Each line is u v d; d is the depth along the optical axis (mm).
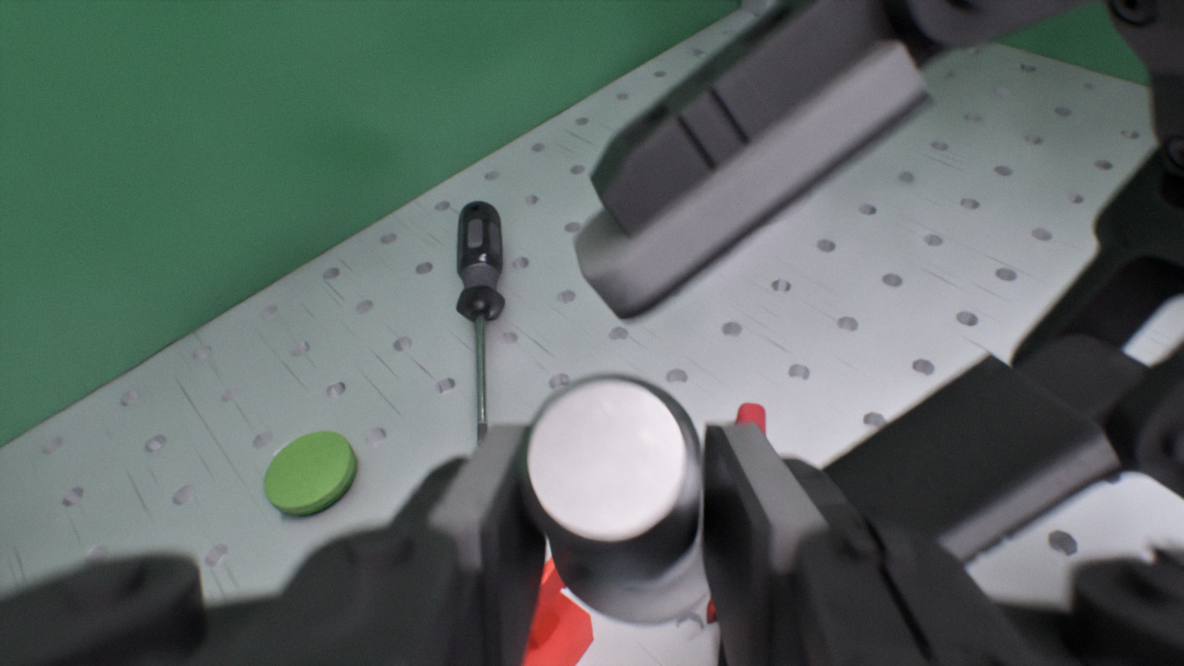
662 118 69
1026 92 556
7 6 318
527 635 78
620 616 104
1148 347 381
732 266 458
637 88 621
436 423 398
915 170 504
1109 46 548
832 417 373
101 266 407
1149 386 82
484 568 61
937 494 89
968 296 419
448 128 532
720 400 388
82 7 338
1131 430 82
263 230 468
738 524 68
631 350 419
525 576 77
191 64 386
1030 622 51
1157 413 80
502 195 536
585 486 68
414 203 541
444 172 551
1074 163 491
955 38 61
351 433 399
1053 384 92
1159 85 85
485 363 403
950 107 553
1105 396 86
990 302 414
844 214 480
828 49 65
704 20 677
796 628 52
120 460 403
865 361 395
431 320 454
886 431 103
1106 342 99
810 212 485
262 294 489
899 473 96
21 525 380
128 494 387
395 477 376
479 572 60
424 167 535
